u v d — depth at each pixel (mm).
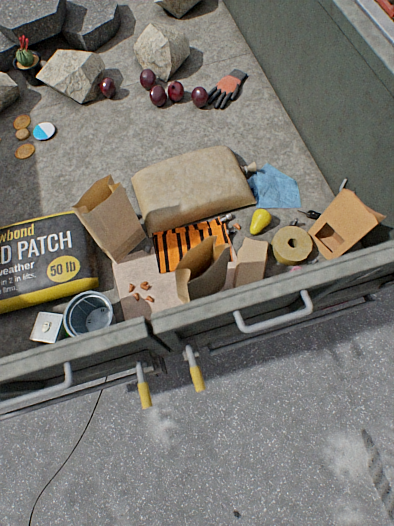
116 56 1430
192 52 1405
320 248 981
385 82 732
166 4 1431
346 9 798
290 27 1045
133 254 1032
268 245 1015
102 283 1004
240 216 1064
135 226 963
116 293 988
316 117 1043
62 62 1269
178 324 526
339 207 834
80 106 1322
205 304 537
